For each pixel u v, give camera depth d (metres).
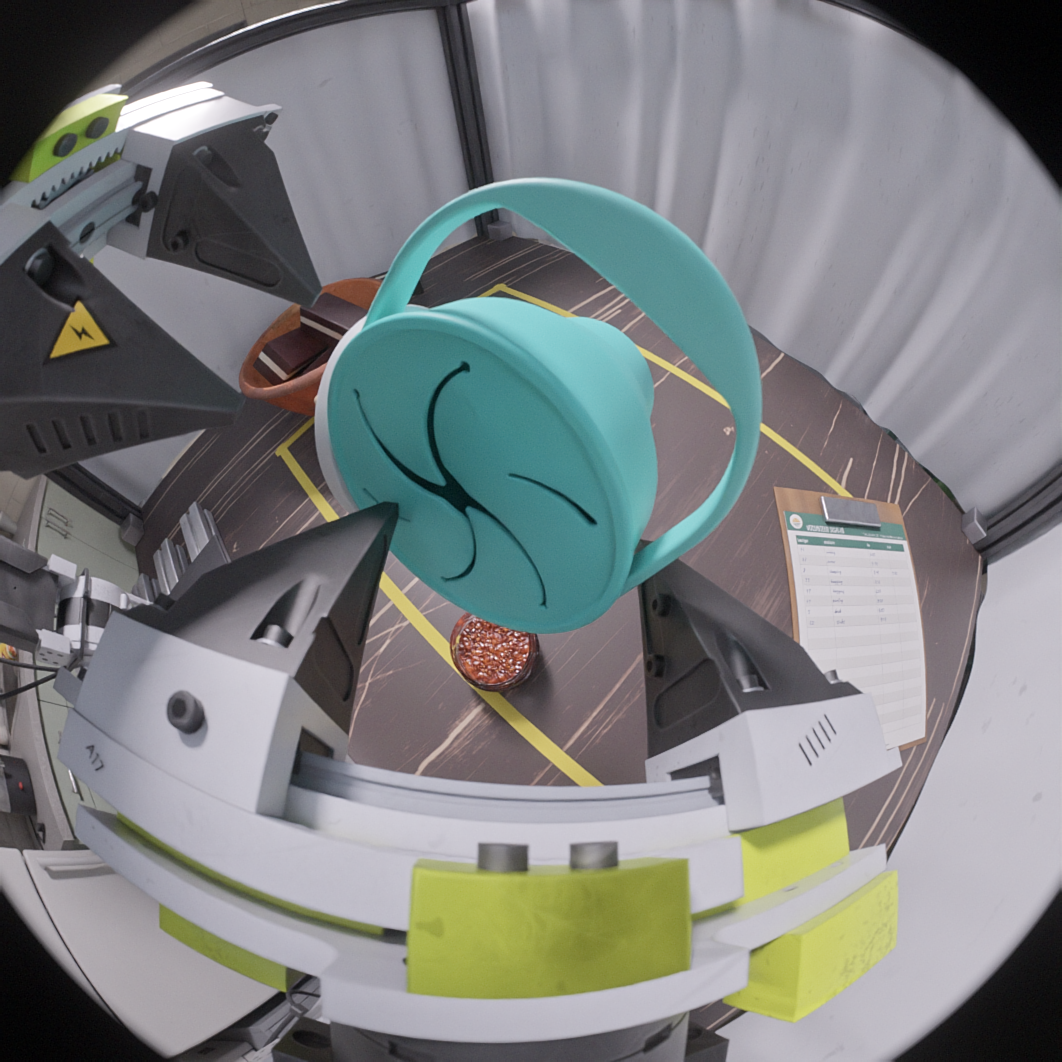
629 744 0.300
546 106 0.353
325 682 0.058
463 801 0.051
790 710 0.054
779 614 0.331
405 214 0.549
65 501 0.861
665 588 0.091
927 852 0.141
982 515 0.302
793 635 0.319
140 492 0.462
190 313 0.369
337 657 0.067
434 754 0.307
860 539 0.347
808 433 0.414
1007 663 0.187
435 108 0.372
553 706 0.319
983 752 0.153
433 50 0.247
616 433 0.065
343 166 0.380
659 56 0.185
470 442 0.075
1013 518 0.229
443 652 0.345
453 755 0.306
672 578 0.093
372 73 0.245
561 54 0.237
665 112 0.274
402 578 0.377
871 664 0.290
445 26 0.195
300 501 0.427
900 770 0.236
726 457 0.406
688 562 0.361
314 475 0.441
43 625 0.107
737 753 0.052
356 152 0.370
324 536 0.080
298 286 0.071
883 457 0.393
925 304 0.236
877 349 0.348
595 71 0.253
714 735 0.060
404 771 0.301
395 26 0.165
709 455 0.408
